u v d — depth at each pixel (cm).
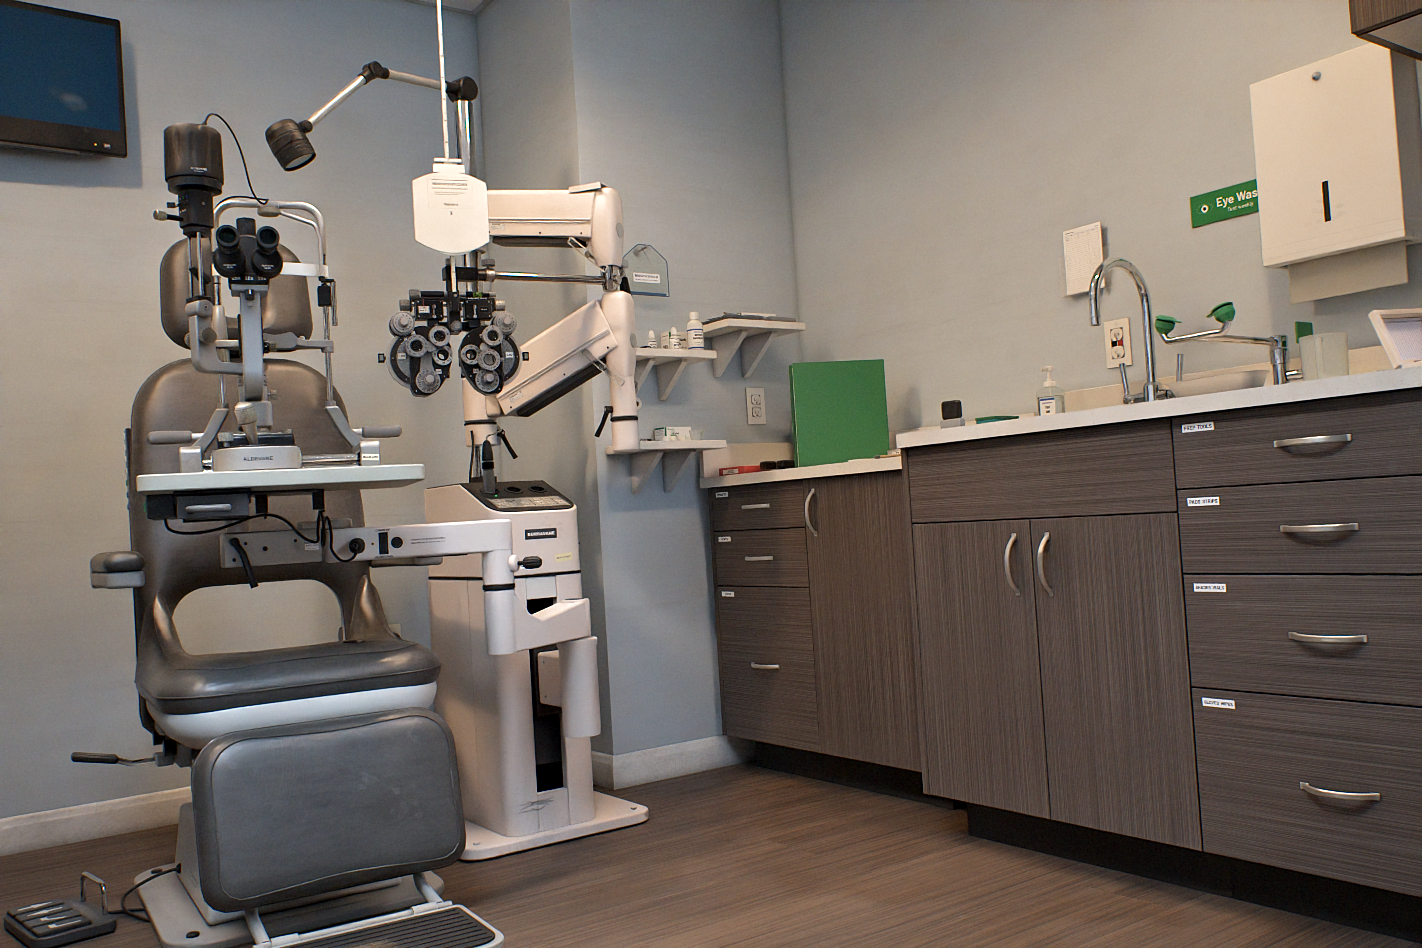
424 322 375.4
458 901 240.2
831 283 370.6
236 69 346.7
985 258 320.0
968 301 325.3
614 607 337.4
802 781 328.5
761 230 377.2
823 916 218.1
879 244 352.8
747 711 341.1
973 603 251.2
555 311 354.0
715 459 355.0
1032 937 201.3
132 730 320.0
